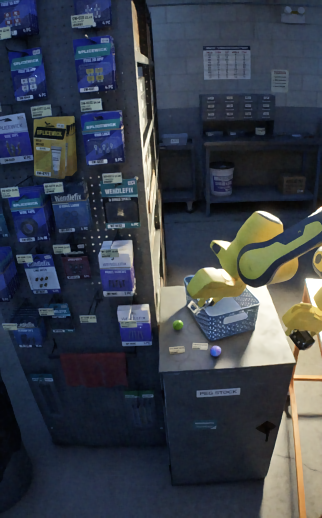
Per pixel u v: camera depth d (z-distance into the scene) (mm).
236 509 1468
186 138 4131
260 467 1494
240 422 1318
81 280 1301
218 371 1178
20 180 1115
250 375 1189
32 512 1476
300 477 1384
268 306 1439
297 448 1510
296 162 4597
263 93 4168
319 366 2202
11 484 1449
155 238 2080
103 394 1600
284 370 1181
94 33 904
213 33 3824
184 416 1293
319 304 1036
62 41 912
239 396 1241
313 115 4284
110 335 1426
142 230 1206
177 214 4502
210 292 990
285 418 1889
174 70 4046
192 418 1300
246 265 809
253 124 4340
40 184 1123
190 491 1566
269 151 4533
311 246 733
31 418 1971
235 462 1464
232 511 1461
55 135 930
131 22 891
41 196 1071
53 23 885
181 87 4148
